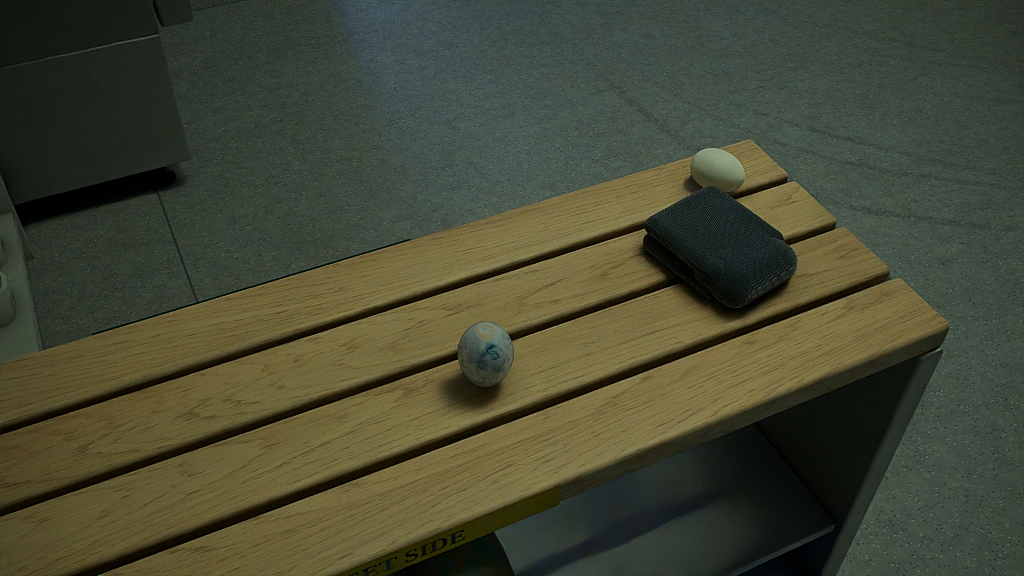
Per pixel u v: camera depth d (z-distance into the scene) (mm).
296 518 746
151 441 794
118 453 785
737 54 2065
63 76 1495
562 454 791
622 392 837
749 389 841
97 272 1576
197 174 1756
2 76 1454
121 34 1493
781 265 902
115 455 783
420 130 1858
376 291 918
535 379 846
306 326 886
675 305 911
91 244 1622
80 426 803
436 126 1868
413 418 814
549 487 771
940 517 1279
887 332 891
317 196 1718
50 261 1592
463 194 1727
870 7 2215
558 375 849
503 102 1928
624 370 858
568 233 979
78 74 1503
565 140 1843
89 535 732
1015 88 1993
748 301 891
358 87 1957
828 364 863
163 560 719
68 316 1507
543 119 1889
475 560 984
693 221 934
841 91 1974
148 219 1668
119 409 816
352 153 1805
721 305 912
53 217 1668
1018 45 2111
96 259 1597
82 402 826
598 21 2151
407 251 957
